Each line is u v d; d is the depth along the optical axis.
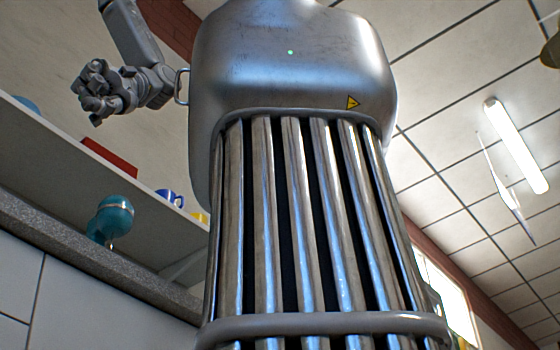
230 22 0.936
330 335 0.614
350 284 0.660
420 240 4.870
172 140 2.479
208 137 0.897
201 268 2.015
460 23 3.400
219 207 0.774
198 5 3.219
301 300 0.638
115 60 2.395
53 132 1.480
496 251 5.415
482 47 3.550
